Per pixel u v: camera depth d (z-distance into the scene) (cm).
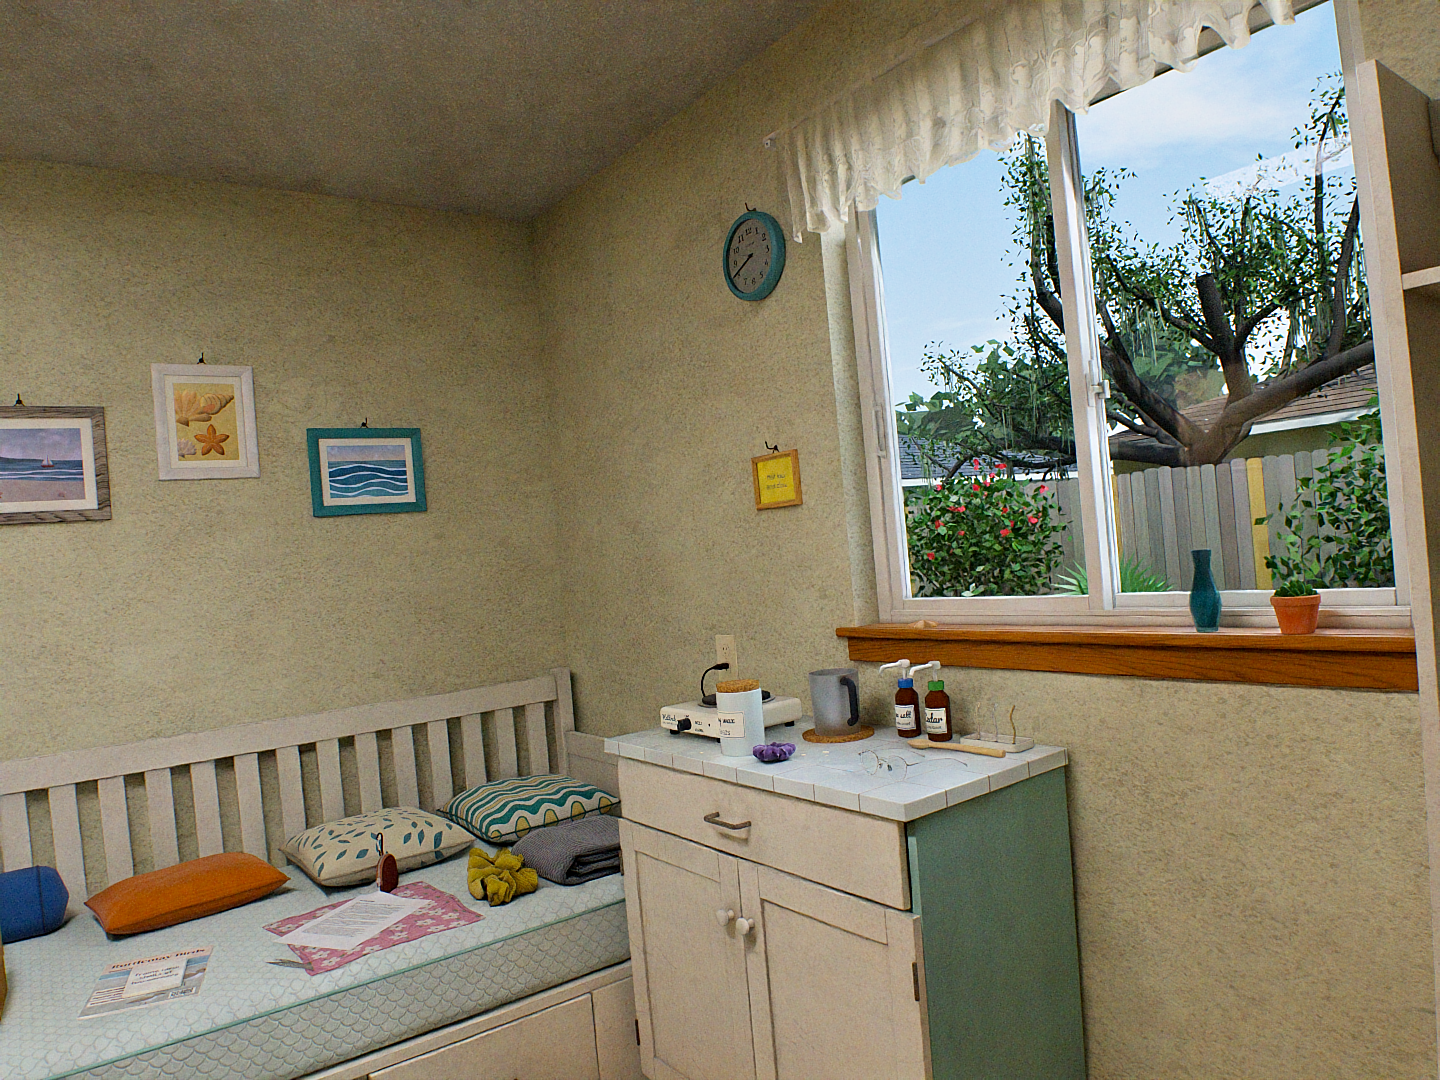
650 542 280.1
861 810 153.0
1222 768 149.9
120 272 252.8
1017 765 162.3
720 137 240.8
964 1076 152.2
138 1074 164.4
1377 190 109.8
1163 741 157.7
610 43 216.0
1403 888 129.8
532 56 218.4
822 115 201.6
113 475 249.8
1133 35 145.7
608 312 290.1
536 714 313.7
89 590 245.2
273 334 275.8
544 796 273.6
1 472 234.2
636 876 214.3
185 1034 169.6
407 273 300.5
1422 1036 128.5
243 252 271.8
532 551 321.2
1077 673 170.1
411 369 299.8
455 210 309.5
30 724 235.7
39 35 187.6
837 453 215.3
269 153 254.2
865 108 191.5
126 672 249.2
